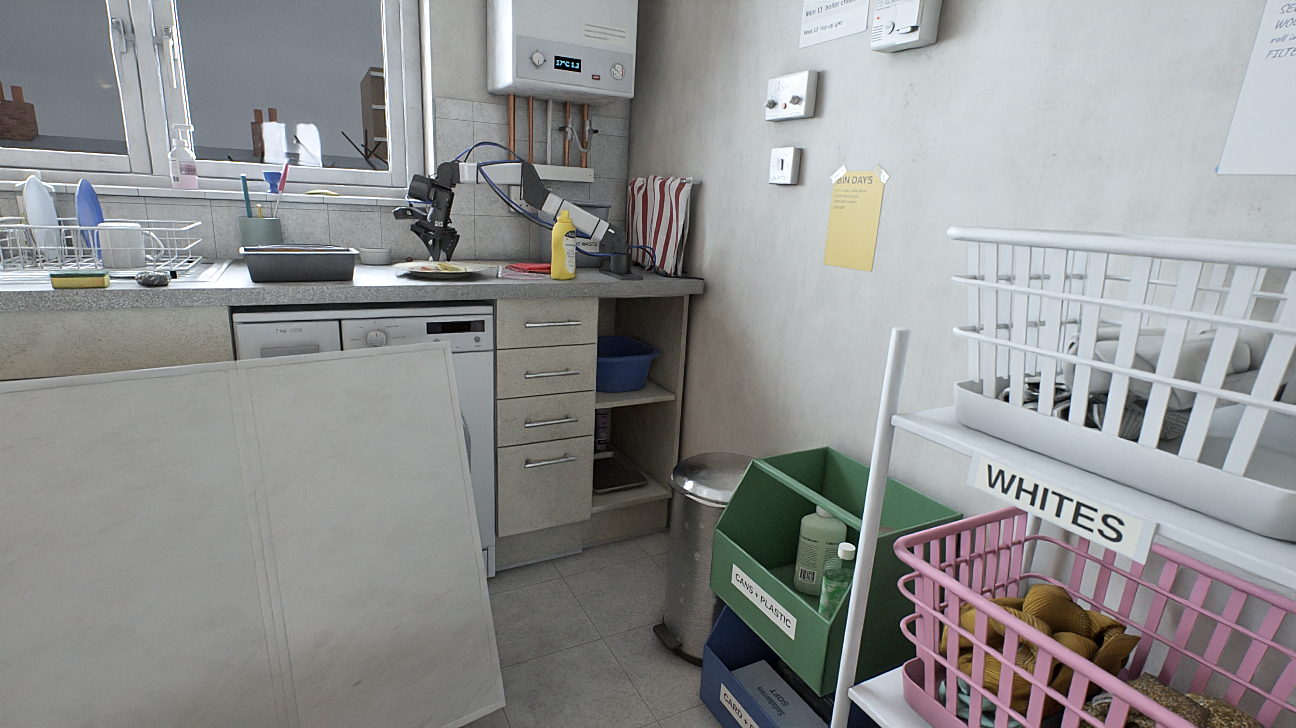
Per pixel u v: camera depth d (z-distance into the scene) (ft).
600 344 7.604
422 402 4.186
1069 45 3.266
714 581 4.627
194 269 5.349
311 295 4.769
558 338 5.917
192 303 4.438
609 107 7.482
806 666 3.782
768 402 5.665
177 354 4.576
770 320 5.557
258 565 3.551
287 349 4.835
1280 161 2.592
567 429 6.200
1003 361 2.750
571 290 5.725
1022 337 2.269
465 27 6.568
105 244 4.627
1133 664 2.983
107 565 3.184
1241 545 1.718
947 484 4.096
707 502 4.915
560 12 6.057
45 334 4.211
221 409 3.537
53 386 3.140
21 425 3.060
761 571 4.111
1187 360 1.963
